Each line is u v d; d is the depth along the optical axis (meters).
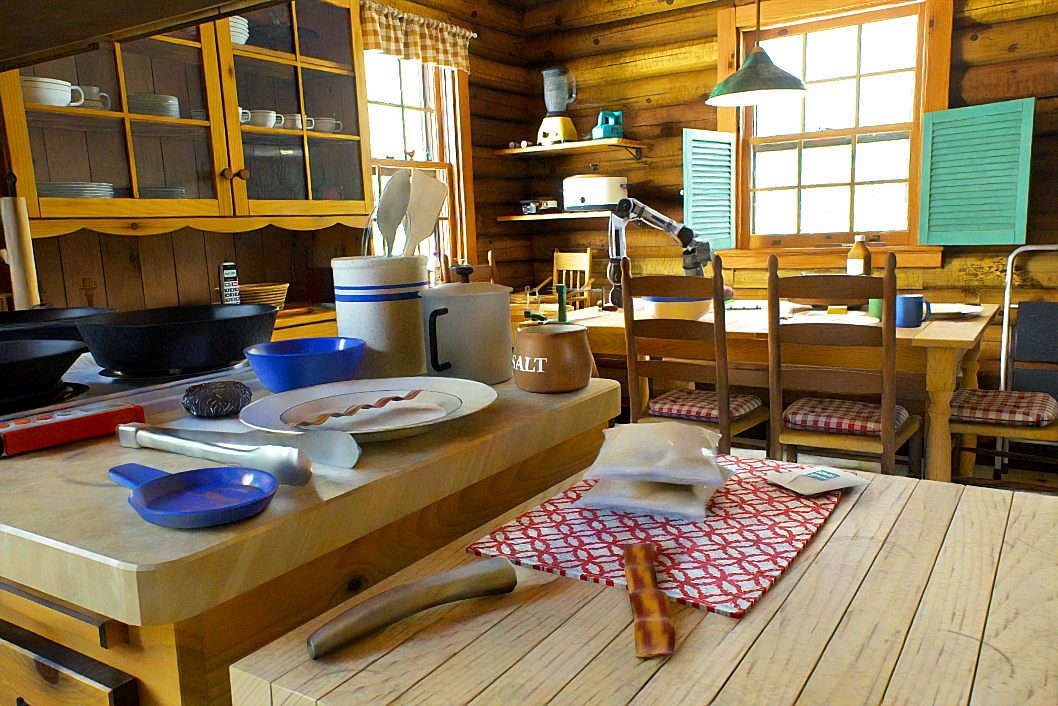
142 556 0.536
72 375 1.155
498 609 0.569
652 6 4.088
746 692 0.461
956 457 2.904
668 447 0.721
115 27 1.374
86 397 0.990
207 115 2.484
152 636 0.564
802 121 3.844
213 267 2.898
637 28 4.128
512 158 4.451
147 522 0.599
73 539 0.573
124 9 1.269
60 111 2.129
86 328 1.056
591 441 1.020
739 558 0.629
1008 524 0.690
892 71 3.613
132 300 2.658
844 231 3.778
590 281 4.178
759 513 0.722
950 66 3.411
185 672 0.556
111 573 0.532
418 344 1.135
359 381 0.991
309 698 0.474
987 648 0.500
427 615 0.565
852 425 2.441
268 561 0.584
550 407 0.915
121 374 1.180
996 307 2.938
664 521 0.711
